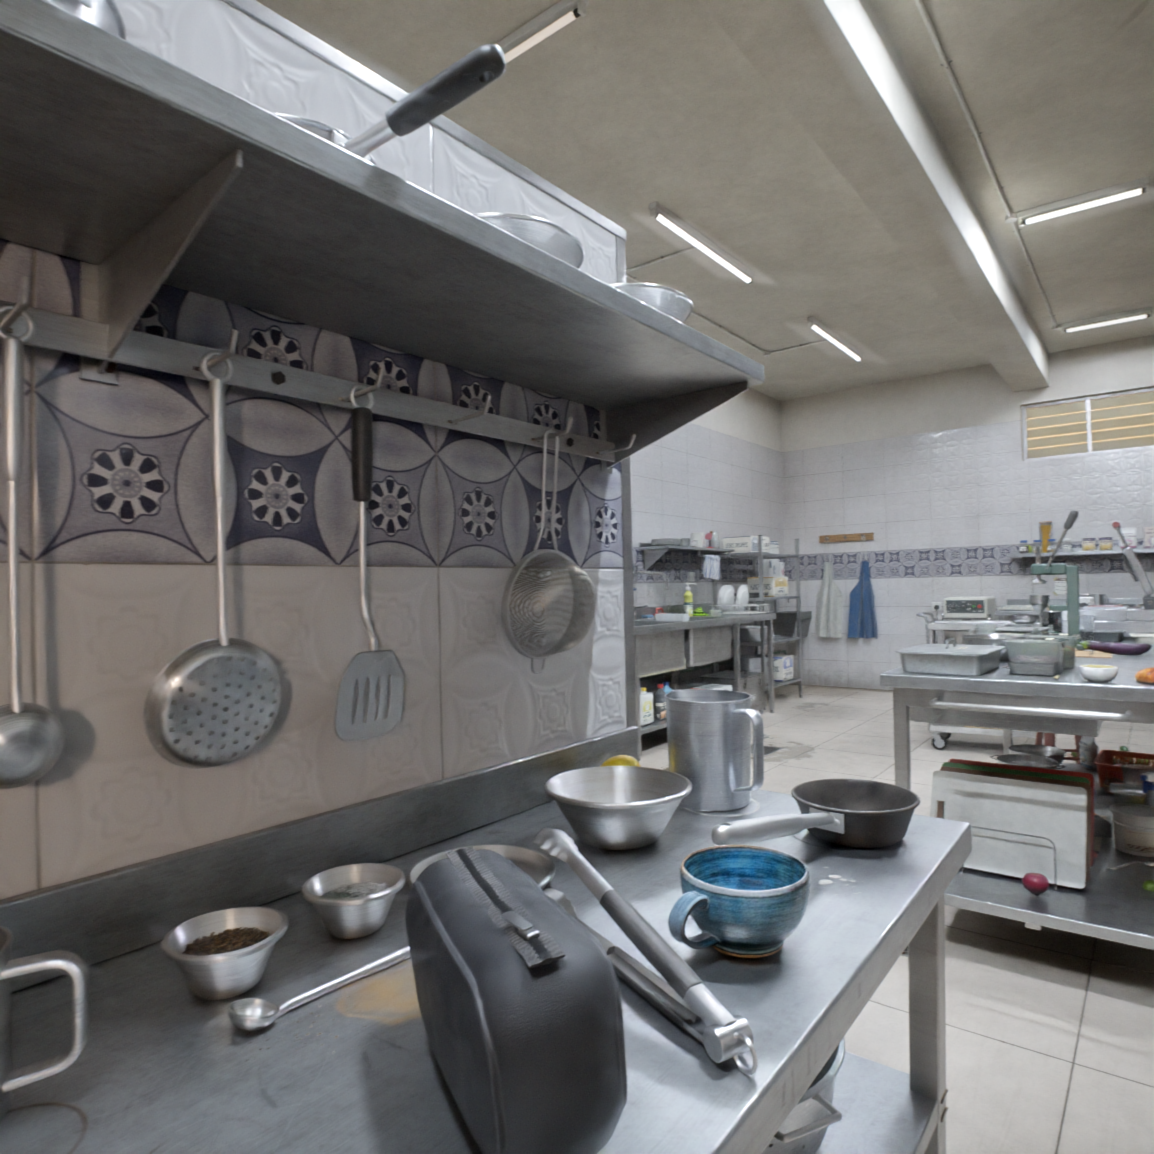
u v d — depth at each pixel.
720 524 7.277
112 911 0.630
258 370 0.746
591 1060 0.373
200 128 0.465
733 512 7.505
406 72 2.951
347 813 0.818
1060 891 2.163
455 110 3.203
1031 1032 1.831
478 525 1.026
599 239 1.268
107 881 0.628
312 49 0.835
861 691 7.770
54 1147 0.407
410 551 0.933
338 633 0.848
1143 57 2.894
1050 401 6.872
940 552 7.442
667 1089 0.454
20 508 0.610
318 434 0.834
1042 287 5.271
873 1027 1.882
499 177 1.077
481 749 1.019
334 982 0.576
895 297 5.441
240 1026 0.514
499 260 0.672
